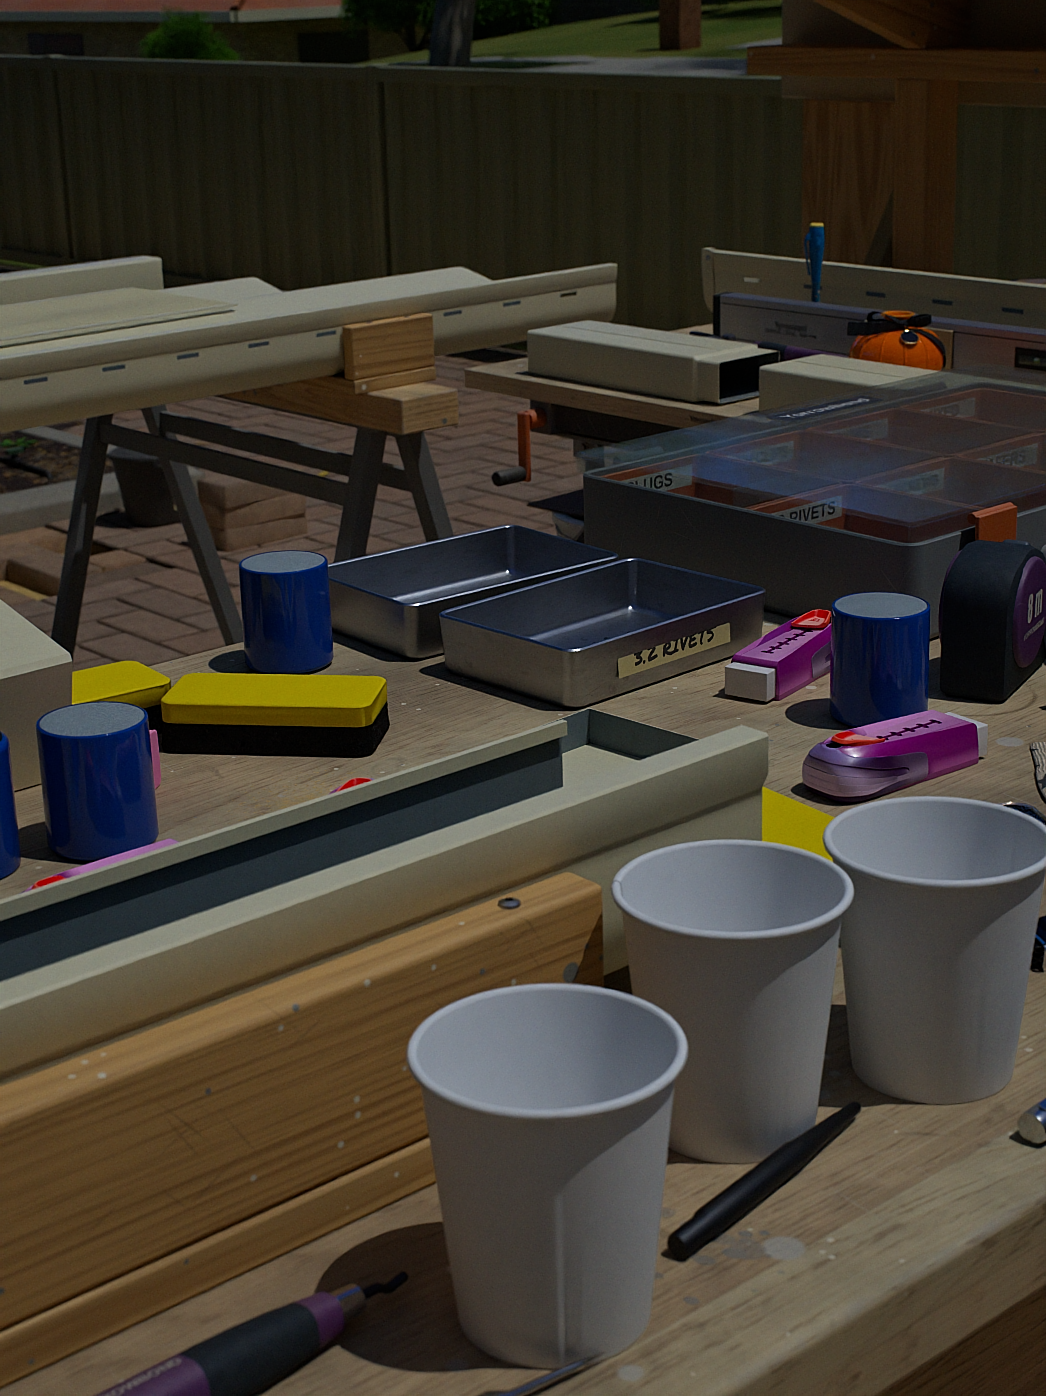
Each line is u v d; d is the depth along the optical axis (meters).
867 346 2.348
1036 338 2.377
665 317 6.799
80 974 0.646
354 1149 0.707
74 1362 0.647
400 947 0.714
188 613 4.551
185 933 0.671
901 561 1.258
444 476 5.666
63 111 9.135
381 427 2.750
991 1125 0.760
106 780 0.991
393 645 1.282
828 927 0.720
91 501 3.261
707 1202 0.703
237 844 0.817
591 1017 0.670
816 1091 0.749
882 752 1.049
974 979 0.754
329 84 7.812
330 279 8.072
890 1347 0.677
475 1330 0.645
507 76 7.067
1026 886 0.750
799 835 0.936
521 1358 0.637
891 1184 0.726
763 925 0.778
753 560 1.344
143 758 1.003
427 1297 0.673
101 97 8.940
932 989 0.756
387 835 0.865
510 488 5.517
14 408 2.463
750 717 1.167
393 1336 0.654
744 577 1.353
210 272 8.633
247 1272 0.689
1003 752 1.106
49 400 2.489
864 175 3.685
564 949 0.752
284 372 2.698
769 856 0.772
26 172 9.517
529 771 0.908
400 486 2.903
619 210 6.841
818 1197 0.720
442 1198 0.639
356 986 0.693
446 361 7.261
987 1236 0.701
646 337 2.479
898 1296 0.674
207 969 0.674
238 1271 0.685
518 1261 0.623
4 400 2.452
